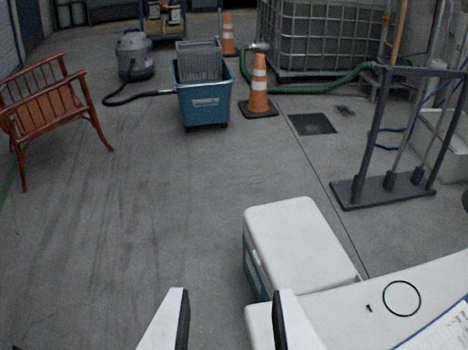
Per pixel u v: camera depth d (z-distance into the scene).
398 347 0.520
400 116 2.683
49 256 1.513
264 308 0.601
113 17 4.871
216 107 2.253
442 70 1.407
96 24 4.935
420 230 1.709
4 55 3.120
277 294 0.127
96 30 4.625
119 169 2.061
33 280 1.389
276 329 0.118
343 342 0.542
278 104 2.733
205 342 1.243
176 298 0.123
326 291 0.631
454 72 1.425
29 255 1.502
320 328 0.567
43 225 1.669
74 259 1.517
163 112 2.605
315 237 1.224
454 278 0.633
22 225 1.654
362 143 2.341
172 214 1.786
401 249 1.613
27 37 3.908
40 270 1.441
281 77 2.917
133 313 1.324
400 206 1.856
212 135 2.365
